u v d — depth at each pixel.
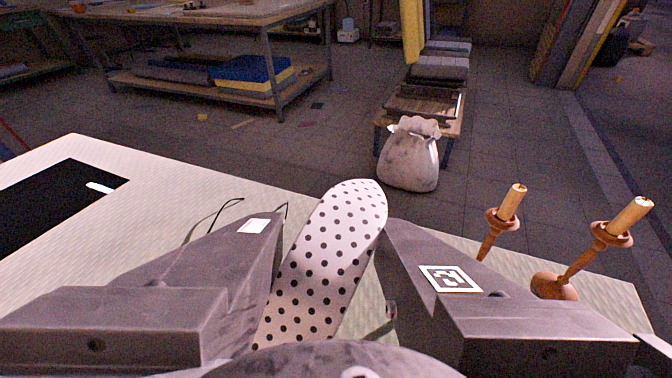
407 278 0.080
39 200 0.606
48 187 0.641
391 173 1.722
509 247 1.405
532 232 1.473
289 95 2.621
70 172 0.686
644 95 2.739
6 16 3.210
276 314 0.106
